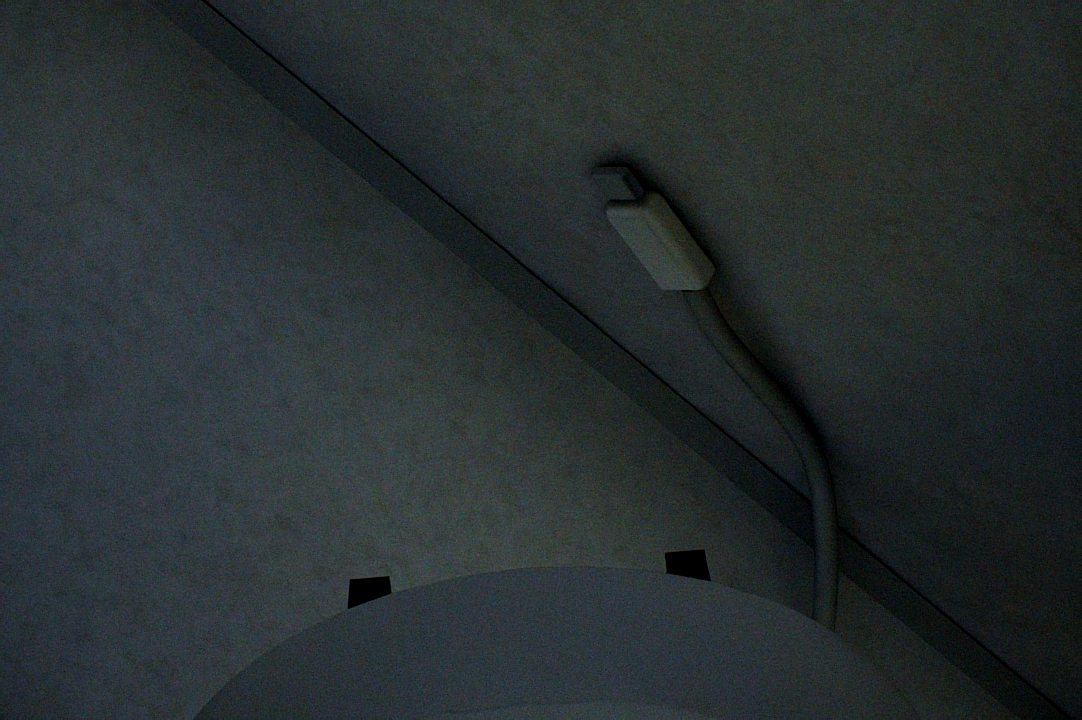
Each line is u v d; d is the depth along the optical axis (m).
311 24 0.526
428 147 0.542
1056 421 0.516
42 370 0.511
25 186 0.516
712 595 0.260
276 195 0.542
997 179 0.465
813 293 0.520
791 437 0.557
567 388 0.567
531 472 0.559
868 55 0.454
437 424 0.550
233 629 0.520
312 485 0.534
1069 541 0.549
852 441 0.557
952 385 0.523
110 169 0.525
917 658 0.599
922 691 0.598
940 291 0.499
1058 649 0.588
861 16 0.446
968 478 0.548
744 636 0.253
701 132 0.494
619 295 0.554
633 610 0.253
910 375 0.527
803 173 0.490
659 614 0.253
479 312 0.560
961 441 0.538
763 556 0.584
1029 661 0.598
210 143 0.537
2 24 0.520
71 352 0.514
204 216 0.533
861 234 0.497
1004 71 0.441
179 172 0.532
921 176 0.474
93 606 0.507
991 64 0.441
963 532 0.566
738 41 0.467
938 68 0.448
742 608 0.258
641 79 0.489
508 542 0.553
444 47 0.511
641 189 0.512
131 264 0.524
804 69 0.465
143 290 0.524
